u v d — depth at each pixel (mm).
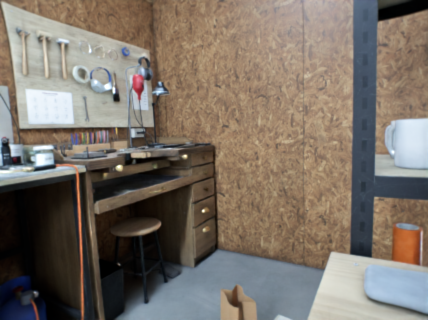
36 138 1677
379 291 373
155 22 2532
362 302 379
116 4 2170
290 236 2149
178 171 2125
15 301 1320
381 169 564
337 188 1948
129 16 2290
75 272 1465
